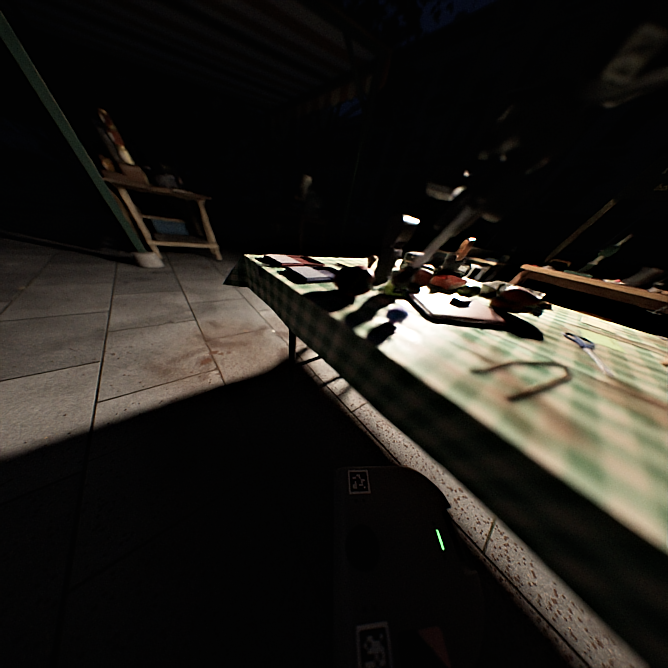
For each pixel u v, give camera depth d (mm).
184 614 367
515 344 298
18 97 13413
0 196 3400
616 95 185
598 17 156
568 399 201
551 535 149
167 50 1879
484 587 461
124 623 350
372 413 830
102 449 563
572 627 432
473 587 373
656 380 274
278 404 790
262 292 486
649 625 121
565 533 141
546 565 161
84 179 3451
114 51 2035
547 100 189
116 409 665
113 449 568
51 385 698
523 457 143
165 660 329
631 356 339
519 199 241
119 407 673
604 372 268
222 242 3273
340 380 966
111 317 1083
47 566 386
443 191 264
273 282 401
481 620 342
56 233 2179
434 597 355
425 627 326
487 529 557
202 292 1540
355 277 319
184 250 2472
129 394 719
